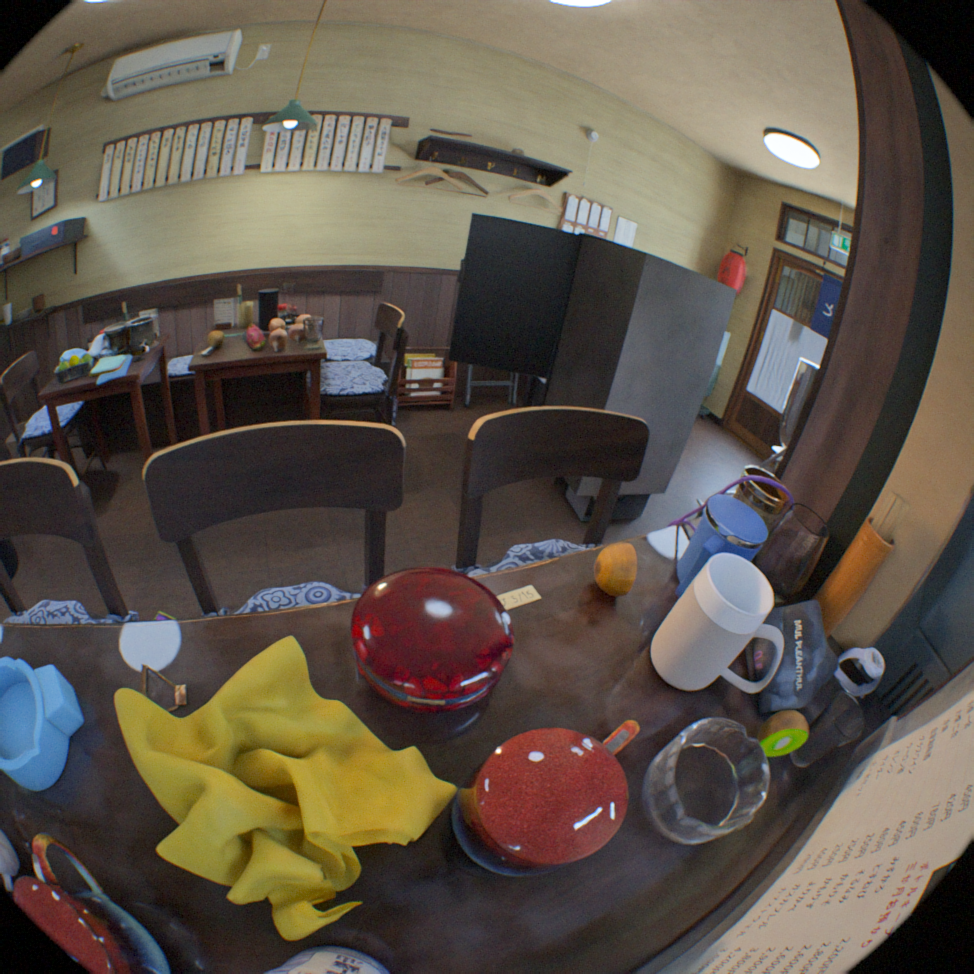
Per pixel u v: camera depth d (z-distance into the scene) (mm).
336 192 1995
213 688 269
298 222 2015
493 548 1889
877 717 268
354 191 2034
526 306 2076
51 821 91
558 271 1958
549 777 174
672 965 98
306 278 2226
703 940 112
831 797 192
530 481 2382
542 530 2044
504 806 163
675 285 1477
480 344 2207
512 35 1415
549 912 163
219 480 582
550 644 373
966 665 123
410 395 2805
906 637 303
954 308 176
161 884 111
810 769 238
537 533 2020
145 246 1634
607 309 1683
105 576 533
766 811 212
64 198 1093
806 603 339
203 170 1529
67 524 464
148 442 1482
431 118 1888
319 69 1422
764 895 119
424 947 134
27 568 1087
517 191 2389
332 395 1869
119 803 149
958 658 189
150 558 1422
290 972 57
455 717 300
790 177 2067
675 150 2482
